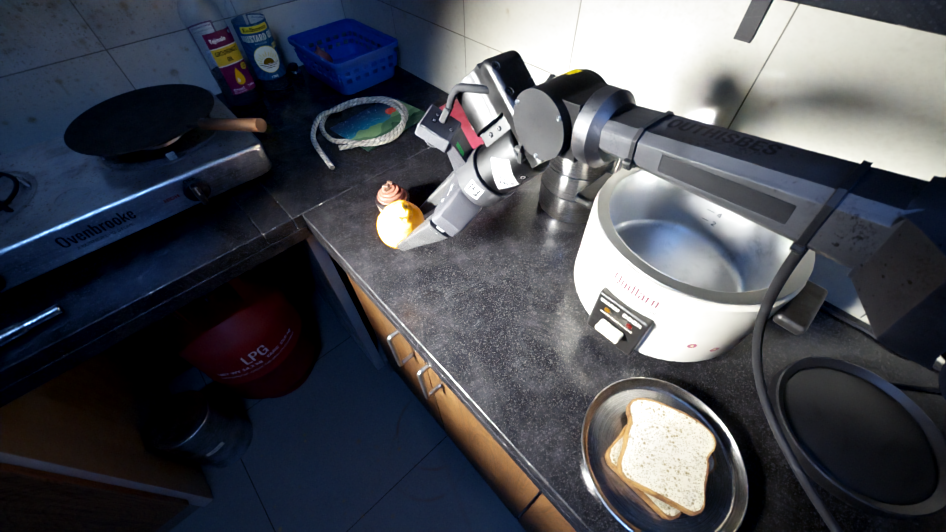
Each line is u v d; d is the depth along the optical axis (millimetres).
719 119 563
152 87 776
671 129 228
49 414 789
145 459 978
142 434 1038
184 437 1011
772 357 529
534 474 456
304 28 1098
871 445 442
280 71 1023
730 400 493
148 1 852
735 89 527
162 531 1079
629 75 628
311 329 1515
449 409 839
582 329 562
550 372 521
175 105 745
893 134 436
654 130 230
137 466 932
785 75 479
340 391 1354
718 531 403
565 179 631
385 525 1101
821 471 420
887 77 415
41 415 769
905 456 434
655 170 232
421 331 564
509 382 513
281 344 1144
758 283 493
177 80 967
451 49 921
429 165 821
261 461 1214
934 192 159
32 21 758
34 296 617
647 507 419
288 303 1196
